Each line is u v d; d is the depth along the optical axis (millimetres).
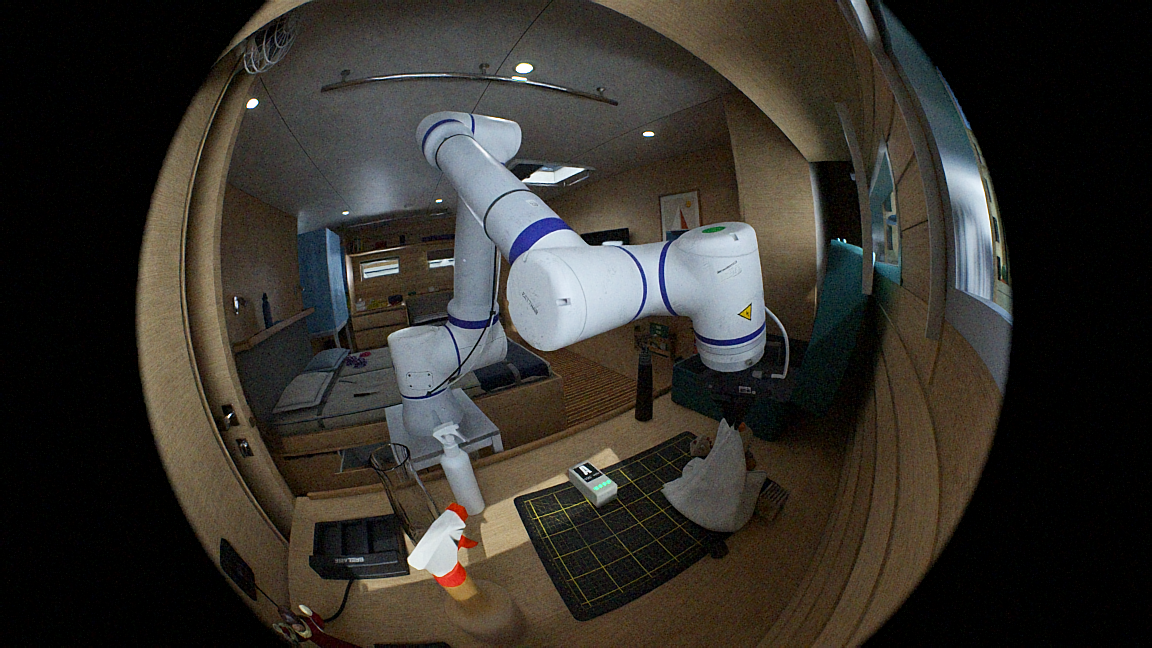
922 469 50
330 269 2277
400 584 242
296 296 1844
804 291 853
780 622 114
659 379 2546
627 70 844
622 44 669
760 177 906
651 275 337
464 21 467
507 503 474
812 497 338
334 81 485
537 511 452
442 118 480
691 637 164
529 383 1834
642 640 179
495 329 854
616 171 2462
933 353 87
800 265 850
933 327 85
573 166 2178
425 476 511
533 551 361
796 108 390
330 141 883
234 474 151
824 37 127
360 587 200
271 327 1110
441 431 410
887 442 155
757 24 181
